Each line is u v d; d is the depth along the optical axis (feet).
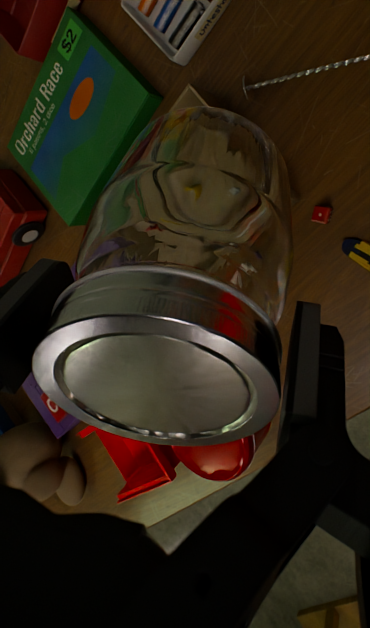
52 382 0.355
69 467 1.983
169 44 1.334
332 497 0.226
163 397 0.364
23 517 0.210
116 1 1.412
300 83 1.164
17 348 0.338
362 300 1.202
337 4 1.074
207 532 0.188
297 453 0.235
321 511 0.219
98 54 1.385
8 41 1.490
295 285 1.296
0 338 0.315
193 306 0.290
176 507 1.788
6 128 1.838
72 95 1.480
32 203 1.747
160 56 1.371
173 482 1.763
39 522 0.209
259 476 0.224
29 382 1.908
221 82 1.282
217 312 0.297
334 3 1.077
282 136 1.221
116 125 1.408
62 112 1.522
